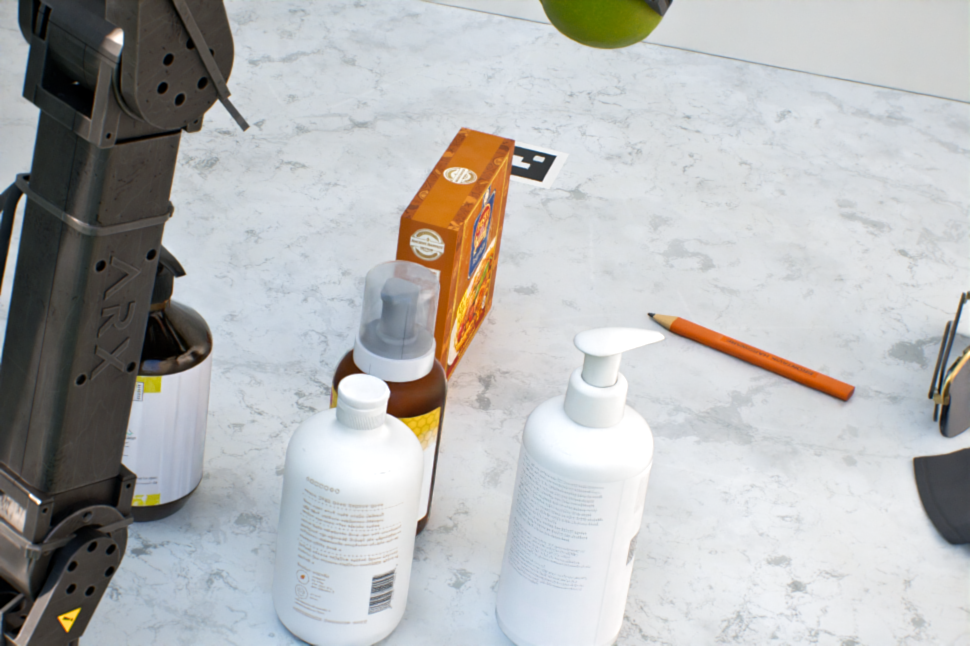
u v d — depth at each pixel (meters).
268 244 1.885
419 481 1.480
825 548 1.663
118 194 1.247
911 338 1.883
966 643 1.600
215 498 1.632
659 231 1.966
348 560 1.477
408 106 2.081
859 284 1.936
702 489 1.700
